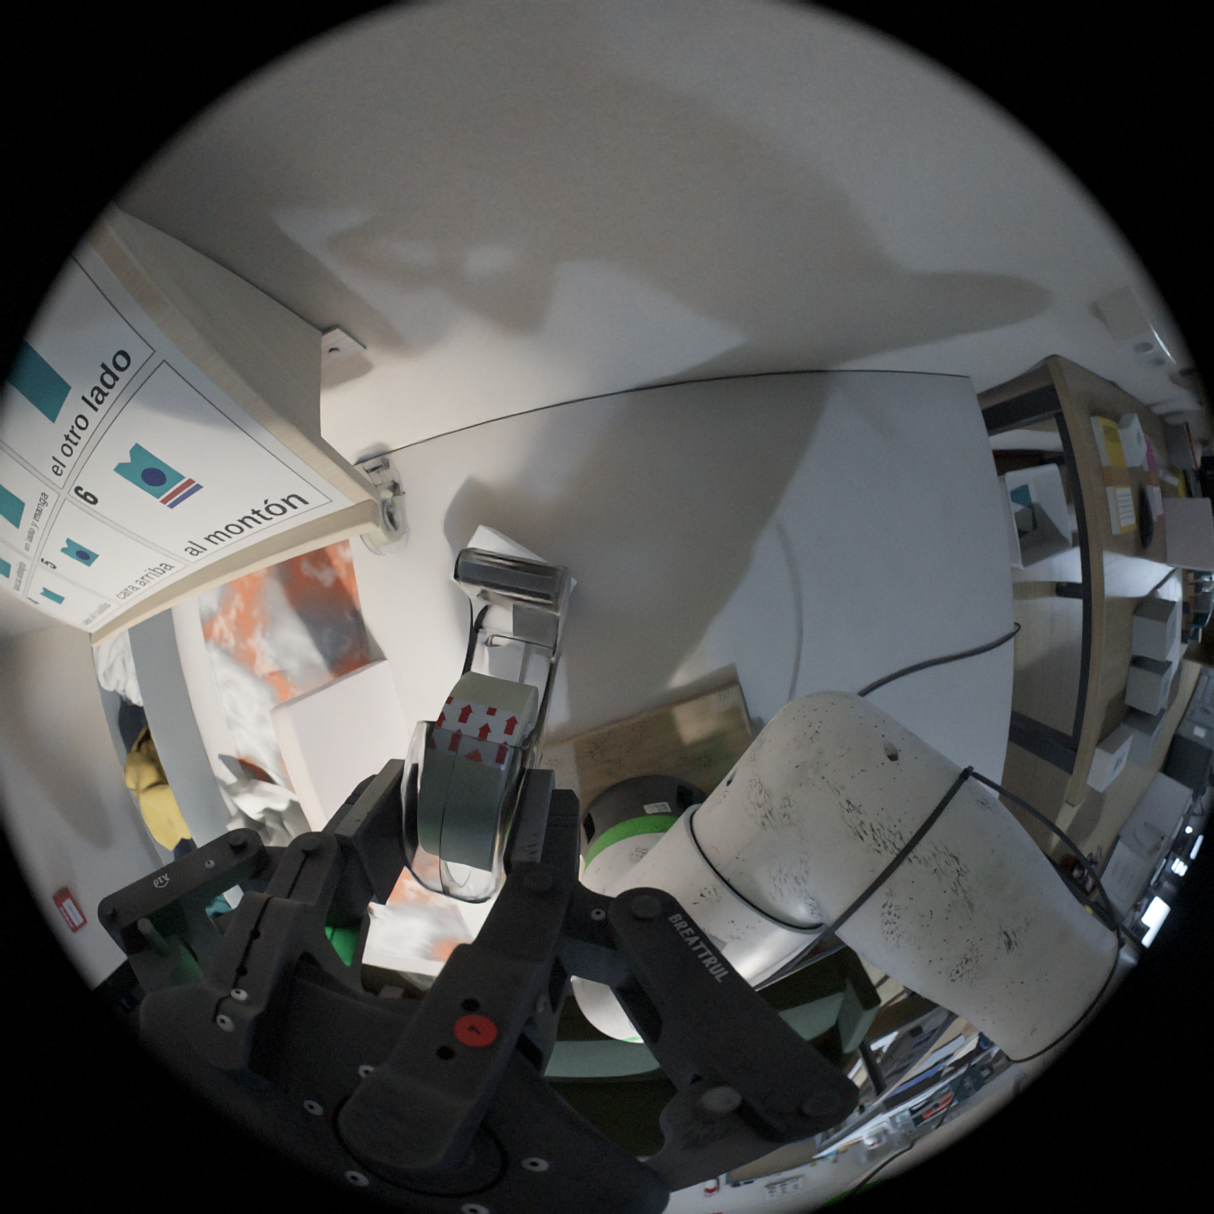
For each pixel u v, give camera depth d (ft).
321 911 0.181
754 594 1.453
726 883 0.728
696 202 0.513
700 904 0.709
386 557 1.493
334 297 0.558
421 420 1.278
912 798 0.576
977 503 1.374
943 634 1.433
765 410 1.391
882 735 0.699
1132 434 0.660
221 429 0.393
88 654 1.712
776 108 0.251
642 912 0.200
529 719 0.405
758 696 1.485
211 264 0.285
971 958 0.343
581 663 1.499
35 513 0.206
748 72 0.179
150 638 1.379
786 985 3.180
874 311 0.890
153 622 1.415
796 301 0.874
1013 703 3.857
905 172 0.309
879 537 1.413
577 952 0.204
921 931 0.438
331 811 0.970
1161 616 0.642
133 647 1.244
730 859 0.732
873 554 1.420
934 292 0.719
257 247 0.331
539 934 0.188
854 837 0.597
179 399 0.309
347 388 0.914
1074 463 1.005
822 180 0.410
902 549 1.412
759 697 1.486
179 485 0.443
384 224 0.428
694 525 1.440
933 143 0.186
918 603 1.428
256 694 1.576
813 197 0.465
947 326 0.901
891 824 0.567
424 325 0.764
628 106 0.280
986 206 0.281
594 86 0.234
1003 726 1.454
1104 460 0.812
